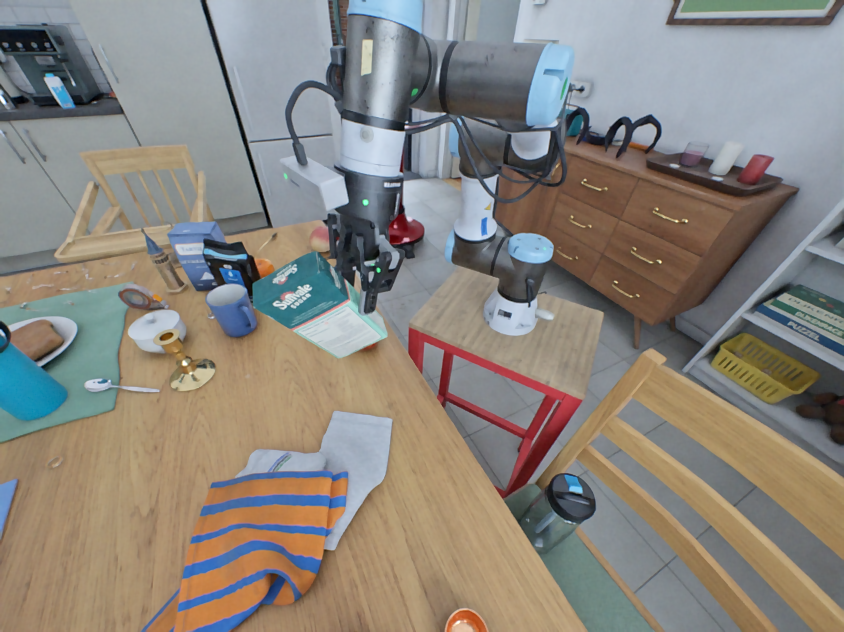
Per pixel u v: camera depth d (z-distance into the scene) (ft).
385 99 0.928
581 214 5.767
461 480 1.656
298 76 6.859
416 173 12.467
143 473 1.654
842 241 3.674
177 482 1.625
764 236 4.748
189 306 2.637
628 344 5.837
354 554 1.416
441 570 1.379
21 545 1.419
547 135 1.389
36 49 5.612
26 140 5.953
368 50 0.864
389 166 1.048
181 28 5.952
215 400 1.983
